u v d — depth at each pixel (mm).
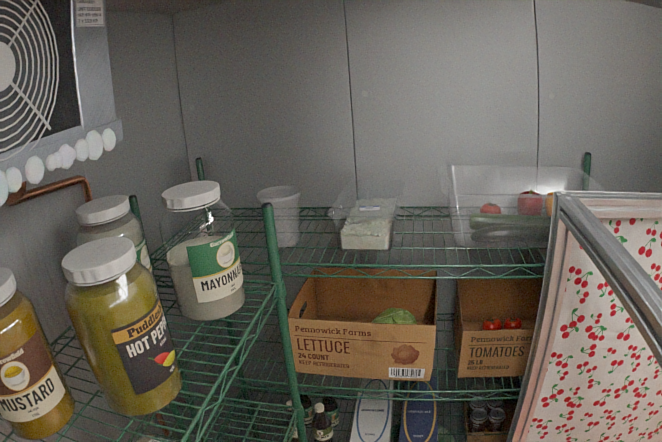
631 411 939
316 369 1274
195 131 1485
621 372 899
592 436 992
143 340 574
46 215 855
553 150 1271
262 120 1427
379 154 1396
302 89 1364
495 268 1459
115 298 541
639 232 768
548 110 1228
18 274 762
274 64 1349
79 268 524
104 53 589
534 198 1144
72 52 519
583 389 936
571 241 770
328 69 1324
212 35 1345
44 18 456
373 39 1262
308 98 1371
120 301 543
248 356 1818
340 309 1549
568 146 1254
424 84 1285
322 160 1439
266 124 1429
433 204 1421
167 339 632
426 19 1207
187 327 1516
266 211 936
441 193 1402
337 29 1271
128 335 555
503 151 1309
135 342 564
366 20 1243
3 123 409
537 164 1302
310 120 1397
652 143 1171
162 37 1299
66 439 840
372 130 1371
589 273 825
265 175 1497
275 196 1519
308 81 1350
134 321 559
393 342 1176
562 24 1113
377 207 1108
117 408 593
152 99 1282
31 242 806
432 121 1323
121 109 1127
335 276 1078
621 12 1039
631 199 713
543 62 1176
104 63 593
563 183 1301
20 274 768
